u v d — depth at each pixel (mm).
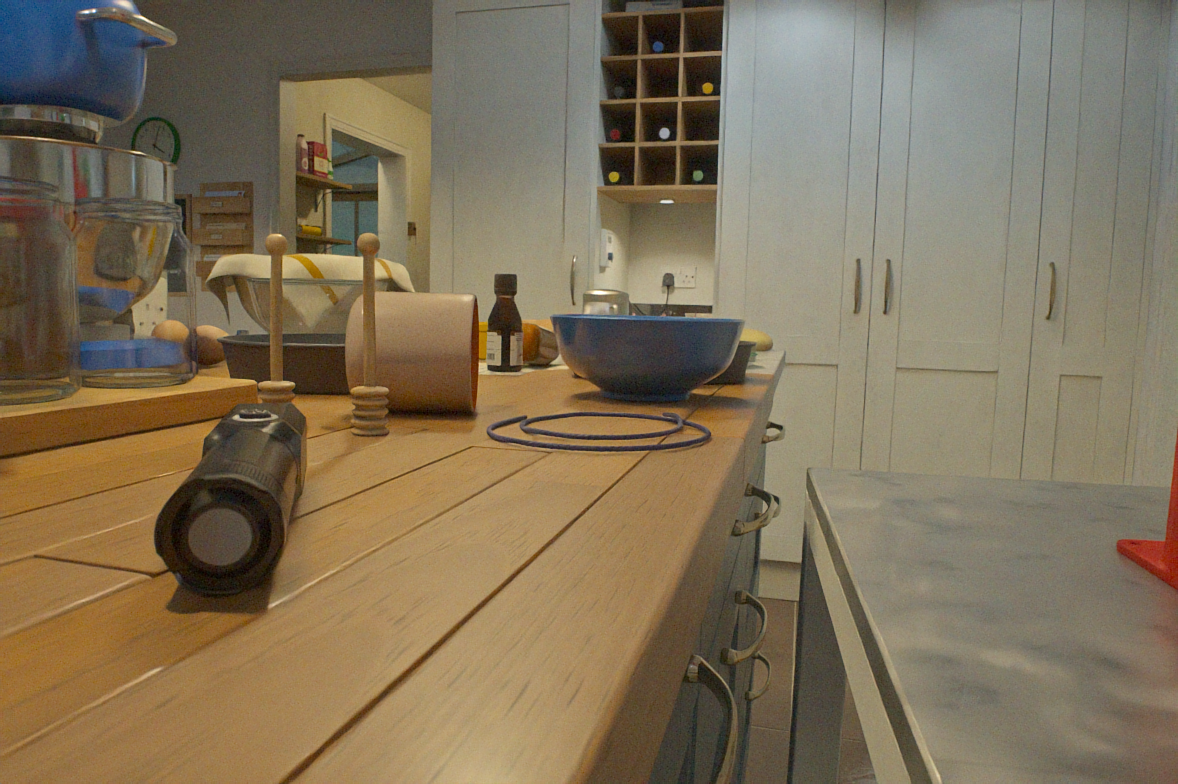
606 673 163
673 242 3271
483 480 338
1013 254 2433
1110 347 2389
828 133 2542
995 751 204
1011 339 2458
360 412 437
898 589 326
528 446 422
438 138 2868
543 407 583
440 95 2851
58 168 605
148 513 271
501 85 2798
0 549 227
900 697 236
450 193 2877
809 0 2515
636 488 331
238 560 197
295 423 291
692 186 2679
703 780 637
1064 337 2426
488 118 2822
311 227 4332
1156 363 2257
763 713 1977
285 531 201
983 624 290
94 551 229
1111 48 2313
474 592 207
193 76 3767
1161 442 2243
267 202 3729
